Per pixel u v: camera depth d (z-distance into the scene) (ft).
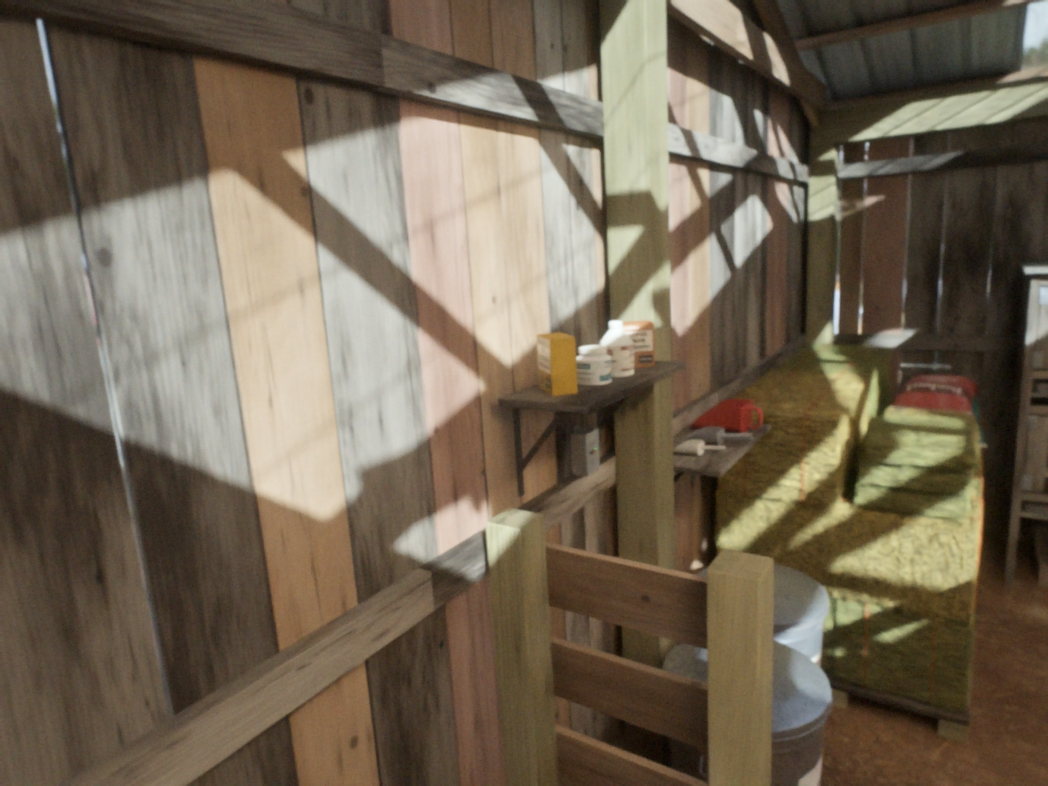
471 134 4.886
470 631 5.242
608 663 4.671
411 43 4.156
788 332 13.385
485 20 4.939
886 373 12.470
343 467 4.092
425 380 4.638
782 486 8.756
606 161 6.315
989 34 11.344
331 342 3.947
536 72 5.533
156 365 3.112
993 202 12.428
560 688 4.959
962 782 7.526
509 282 5.393
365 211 4.102
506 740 4.957
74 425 2.845
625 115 6.127
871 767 7.816
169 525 3.209
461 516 5.061
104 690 3.010
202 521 3.346
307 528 3.879
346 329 4.034
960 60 12.165
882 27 11.231
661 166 6.323
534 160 5.583
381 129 4.169
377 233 4.193
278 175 3.580
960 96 11.919
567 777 5.097
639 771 4.709
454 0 4.647
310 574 3.917
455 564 4.830
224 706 3.364
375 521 4.329
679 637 4.318
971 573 7.734
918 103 12.275
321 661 3.862
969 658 8.159
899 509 8.217
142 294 3.041
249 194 3.447
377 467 4.314
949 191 12.762
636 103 6.049
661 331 6.562
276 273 3.606
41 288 2.715
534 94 5.297
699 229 8.883
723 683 3.876
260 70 3.456
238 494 3.503
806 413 8.501
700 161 8.762
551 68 5.712
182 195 3.165
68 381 2.816
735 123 9.867
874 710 8.739
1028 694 8.856
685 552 9.196
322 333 3.883
